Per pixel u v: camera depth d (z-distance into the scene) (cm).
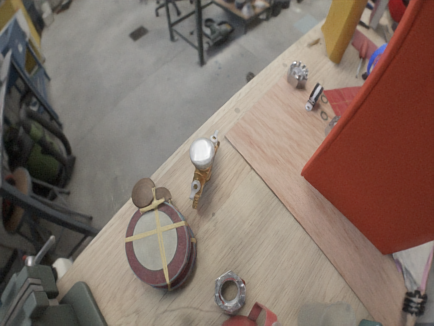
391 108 13.8
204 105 151.2
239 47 178.2
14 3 112.2
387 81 12.8
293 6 217.9
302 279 27.1
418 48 8.4
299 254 28.5
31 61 179.6
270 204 31.5
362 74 43.7
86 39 197.2
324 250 28.2
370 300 24.3
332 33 43.2
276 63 43.7
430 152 11.7
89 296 24.4
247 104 38.8
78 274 26.6
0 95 53.7
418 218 16.6
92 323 22.7
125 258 28.1
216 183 32.8
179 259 24.1
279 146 35.0
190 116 147.4
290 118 37.3
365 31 55.1
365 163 20.4
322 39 49.1
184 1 215.9
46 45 208.5
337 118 34.6
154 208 26.1
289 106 38.4
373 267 26.4
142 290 26.5
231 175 33.4
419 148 12.8
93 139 141.2
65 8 245.5
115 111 150.8
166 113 148.7
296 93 39.8
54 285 22.1
